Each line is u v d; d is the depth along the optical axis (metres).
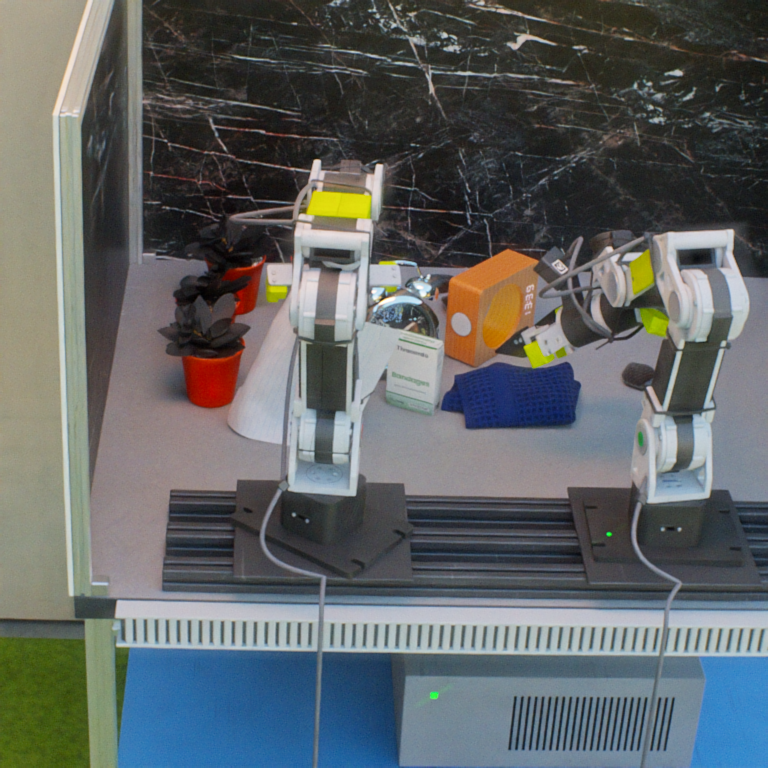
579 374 2.692
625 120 2.859
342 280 2.026
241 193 2.893
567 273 2.183
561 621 2.186
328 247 2.031
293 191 2.895
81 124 2.118
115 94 2.563
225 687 2.911
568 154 2.883
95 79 2.266
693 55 2.812
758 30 2.796
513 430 2.549
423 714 2.726
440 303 2.861
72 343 2.019
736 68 2.824
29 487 3.270
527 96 2.834
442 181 2.896
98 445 2.455
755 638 2.206
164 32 2.762
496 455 2.491
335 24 2.768
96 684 2.251
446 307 2.820
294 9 2.754
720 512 2.322
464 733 2.747
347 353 2.093
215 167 2.870
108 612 2.186
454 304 2.670
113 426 2.504
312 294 2.021
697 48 2.807
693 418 2.190
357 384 2.177
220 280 2.607
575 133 2.866
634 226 2.946
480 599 2.211
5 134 2.952
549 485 2.434
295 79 2.807
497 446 2.511
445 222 2.930
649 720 2.211
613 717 2.744
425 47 2.790
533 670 2.717
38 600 3.387
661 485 2.237
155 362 2.659
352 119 2.841
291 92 2.816
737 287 2.068
